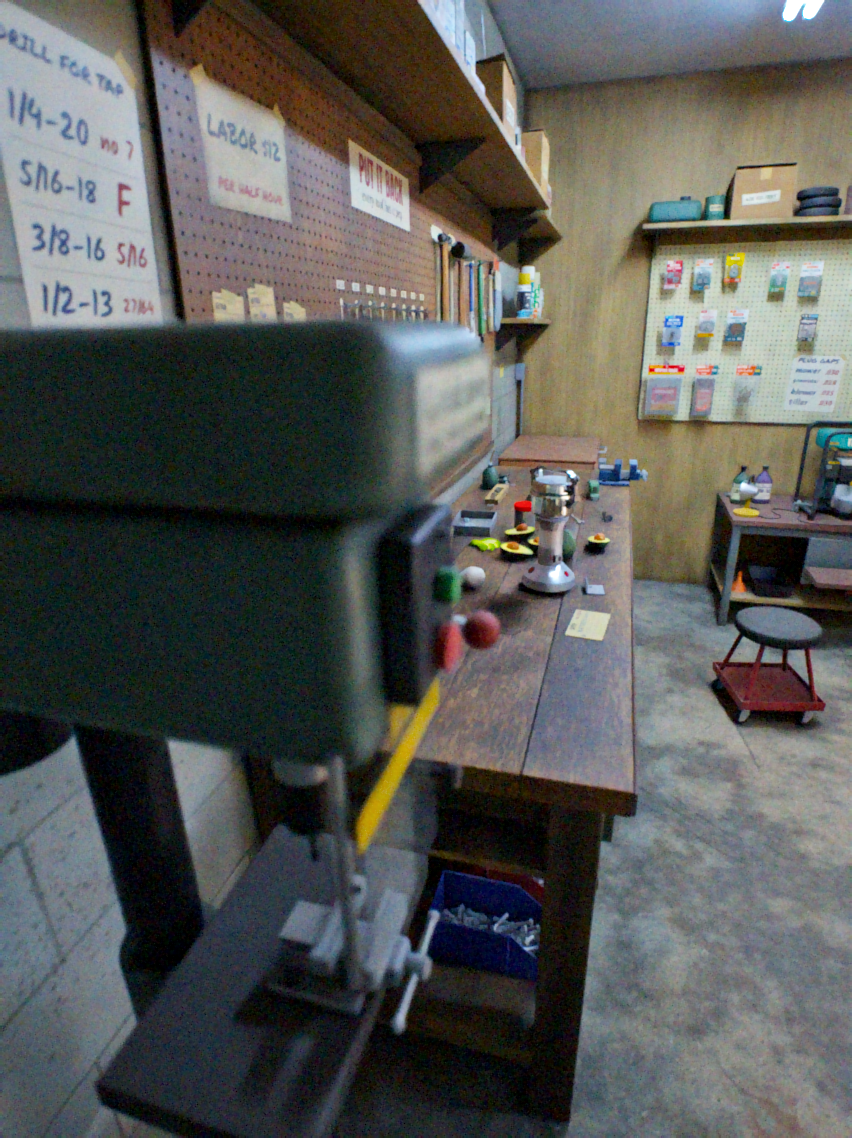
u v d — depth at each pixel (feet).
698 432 12.309
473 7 7.487
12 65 2.075
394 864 2.280
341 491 0.962
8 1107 2.401
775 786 7.436
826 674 9.817
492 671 4.283
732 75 10.250
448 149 5.826
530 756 3.418
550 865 3.520
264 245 3.555
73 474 1.091
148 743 1.766
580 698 3.948
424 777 3.462
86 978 2.760
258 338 0.942
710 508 12.740
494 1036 4.258
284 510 1.035
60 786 2.547
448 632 1.374
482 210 8.435
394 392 0.921
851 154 10.182
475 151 6.179
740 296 11.255
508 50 9.515
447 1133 4.228
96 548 1.235
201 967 1.909
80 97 2.346
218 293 3.188
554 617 5.071
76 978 2.703
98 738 1.686
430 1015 4.400
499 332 10.339
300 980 1.835
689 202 10.443
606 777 3.246
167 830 1.877
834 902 5.899
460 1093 4.459
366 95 4.655
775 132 10.358
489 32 8.344
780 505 11.579
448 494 8.278
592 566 6.140
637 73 10.421
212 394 0.957
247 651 1.220
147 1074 1.624
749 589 11.562
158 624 1.259
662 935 5.623
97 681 1.366
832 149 10.228
